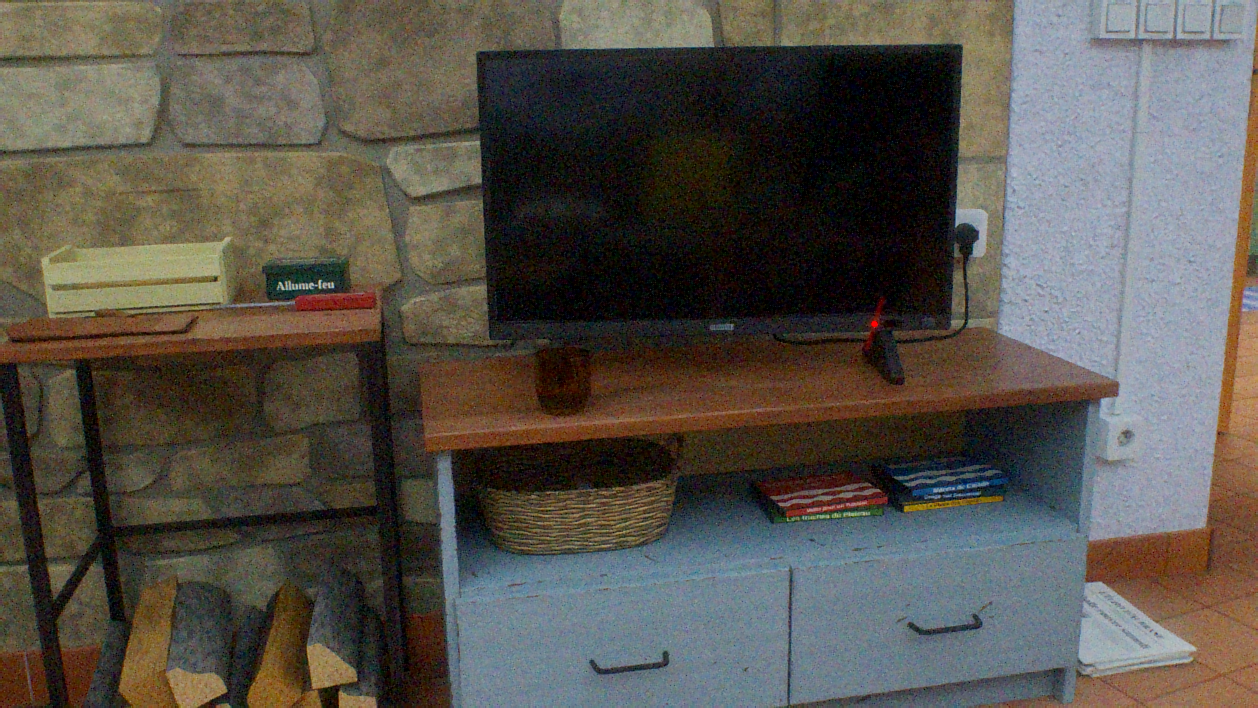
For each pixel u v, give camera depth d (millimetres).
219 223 1827
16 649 1910
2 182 1751
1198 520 2339
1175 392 2256
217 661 1636
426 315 1922
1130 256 2153
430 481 1993
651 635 1659
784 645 1708
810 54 1683
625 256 1746
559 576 1640
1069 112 2072
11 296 1794
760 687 1717
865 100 1701
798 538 1761
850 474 1960
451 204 1899
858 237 1749
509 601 1602
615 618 1641
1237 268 3145
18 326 1502
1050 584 1782
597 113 1694
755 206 1733
